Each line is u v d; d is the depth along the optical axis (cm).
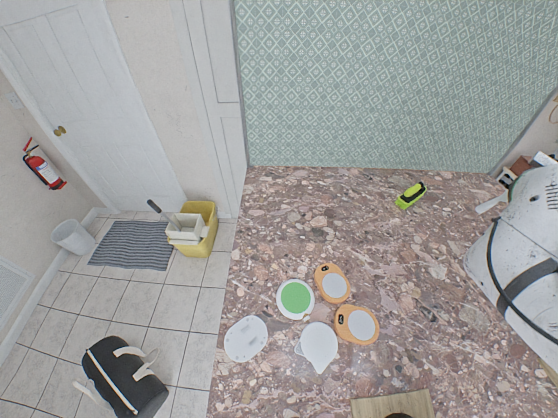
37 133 115.6
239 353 52.1
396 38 66.3
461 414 39.0
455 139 97.0
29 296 115.6
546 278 16.6
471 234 80.9
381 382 47.5
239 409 44.4
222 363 51.7
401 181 106.8
